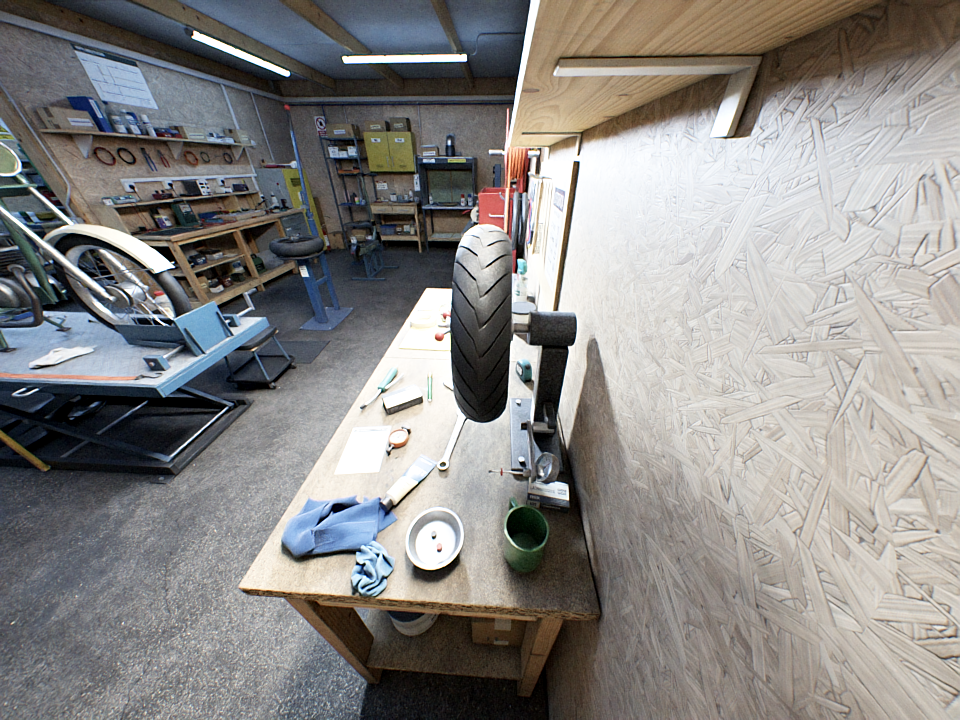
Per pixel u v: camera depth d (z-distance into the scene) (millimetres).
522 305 1303
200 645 1089
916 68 134
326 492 666
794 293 187
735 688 222
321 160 5671
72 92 2671
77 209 2732
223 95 4093
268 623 1141
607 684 461
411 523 574
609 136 530
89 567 1299
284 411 2121
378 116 5250
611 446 475
